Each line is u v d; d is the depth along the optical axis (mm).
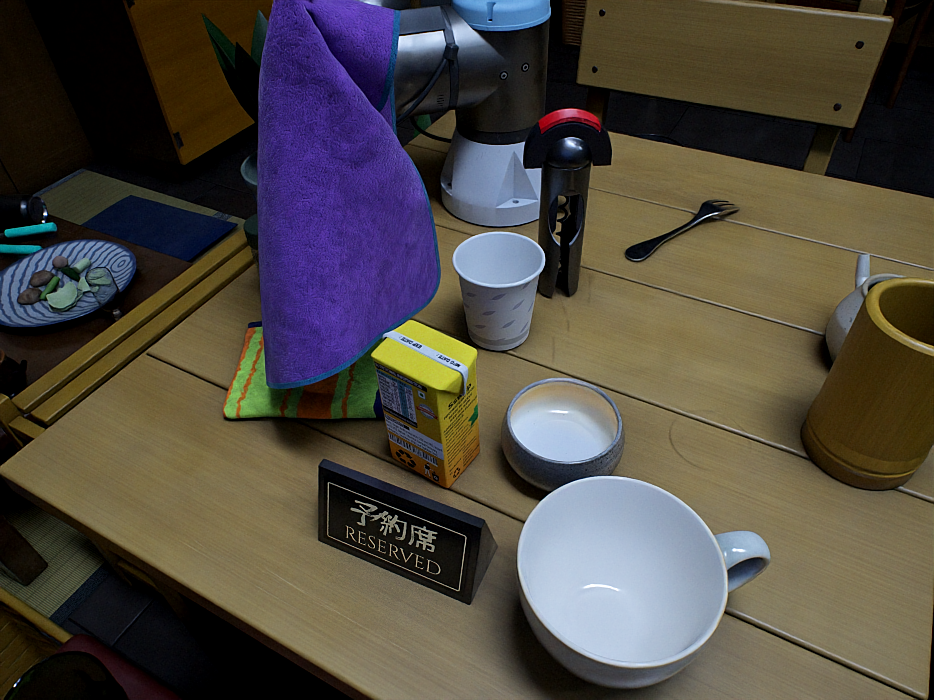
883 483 450
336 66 345
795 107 953
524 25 580
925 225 680
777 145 2257
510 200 689
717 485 463
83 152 2257
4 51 1951
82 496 470
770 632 392
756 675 372
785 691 366
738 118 2409
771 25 912
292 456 490
